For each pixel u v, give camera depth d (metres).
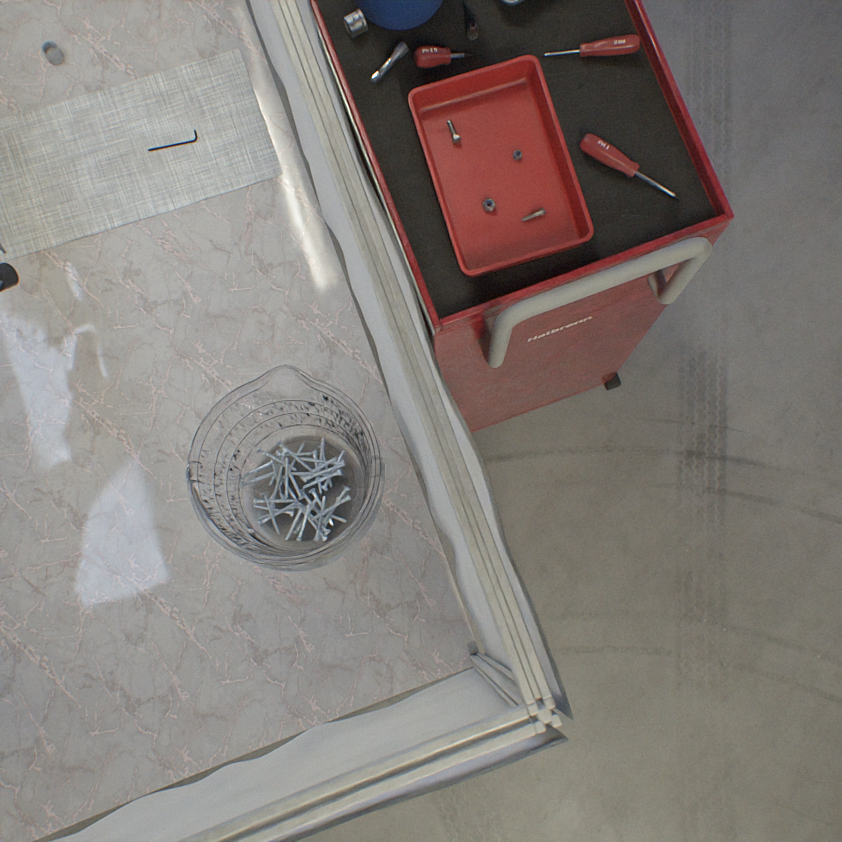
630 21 1.566
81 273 1.909
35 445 1.842
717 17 2.791
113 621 1.776
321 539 1.783
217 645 1.764
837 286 2.632
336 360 1.868
